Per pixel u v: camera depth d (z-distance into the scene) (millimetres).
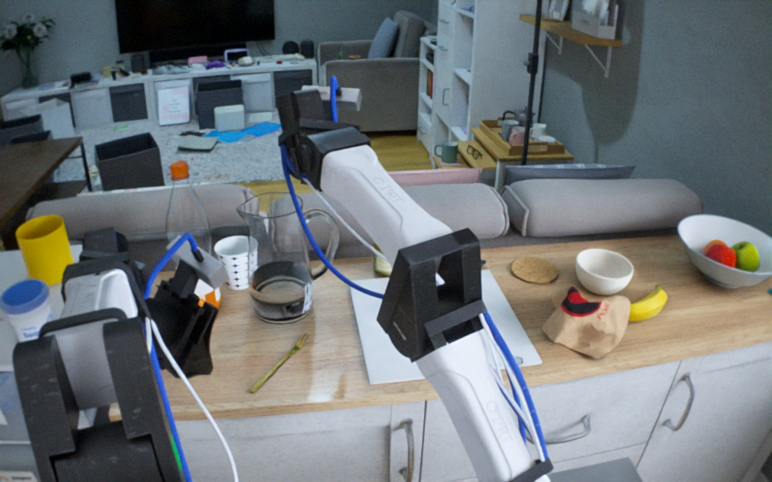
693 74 1748
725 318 1062
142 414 328
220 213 1183
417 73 4092
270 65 4759
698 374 1050
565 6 2514
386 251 635
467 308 614
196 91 4363
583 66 2509
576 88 2606
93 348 350
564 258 1253
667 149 1960
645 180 1428
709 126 1707
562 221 1299
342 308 1073
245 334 995
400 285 588
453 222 1257
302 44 4887
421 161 3930
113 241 596
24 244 908
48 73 4617
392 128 4278
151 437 342
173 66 4650
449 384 602
